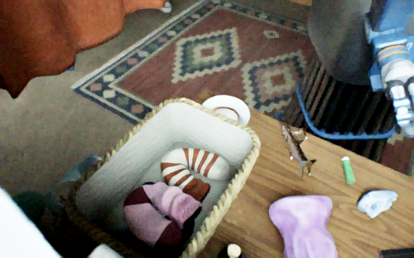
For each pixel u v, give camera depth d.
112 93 1.848
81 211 0.434
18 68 0.425
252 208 0.529
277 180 0.569
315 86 1.041
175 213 0.455
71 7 0.496
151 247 0.457
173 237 0.428
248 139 0.516
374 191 0.533
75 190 0.431
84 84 1.901
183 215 0.453
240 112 0.671
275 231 0.502
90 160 1.479
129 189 0.538
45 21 0.415
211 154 0.574
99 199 0.481
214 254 0.475
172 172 0.538
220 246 0.483
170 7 2.545
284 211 0.448
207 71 2.016
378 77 0.633
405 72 0.570
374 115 0.992
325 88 0.976
